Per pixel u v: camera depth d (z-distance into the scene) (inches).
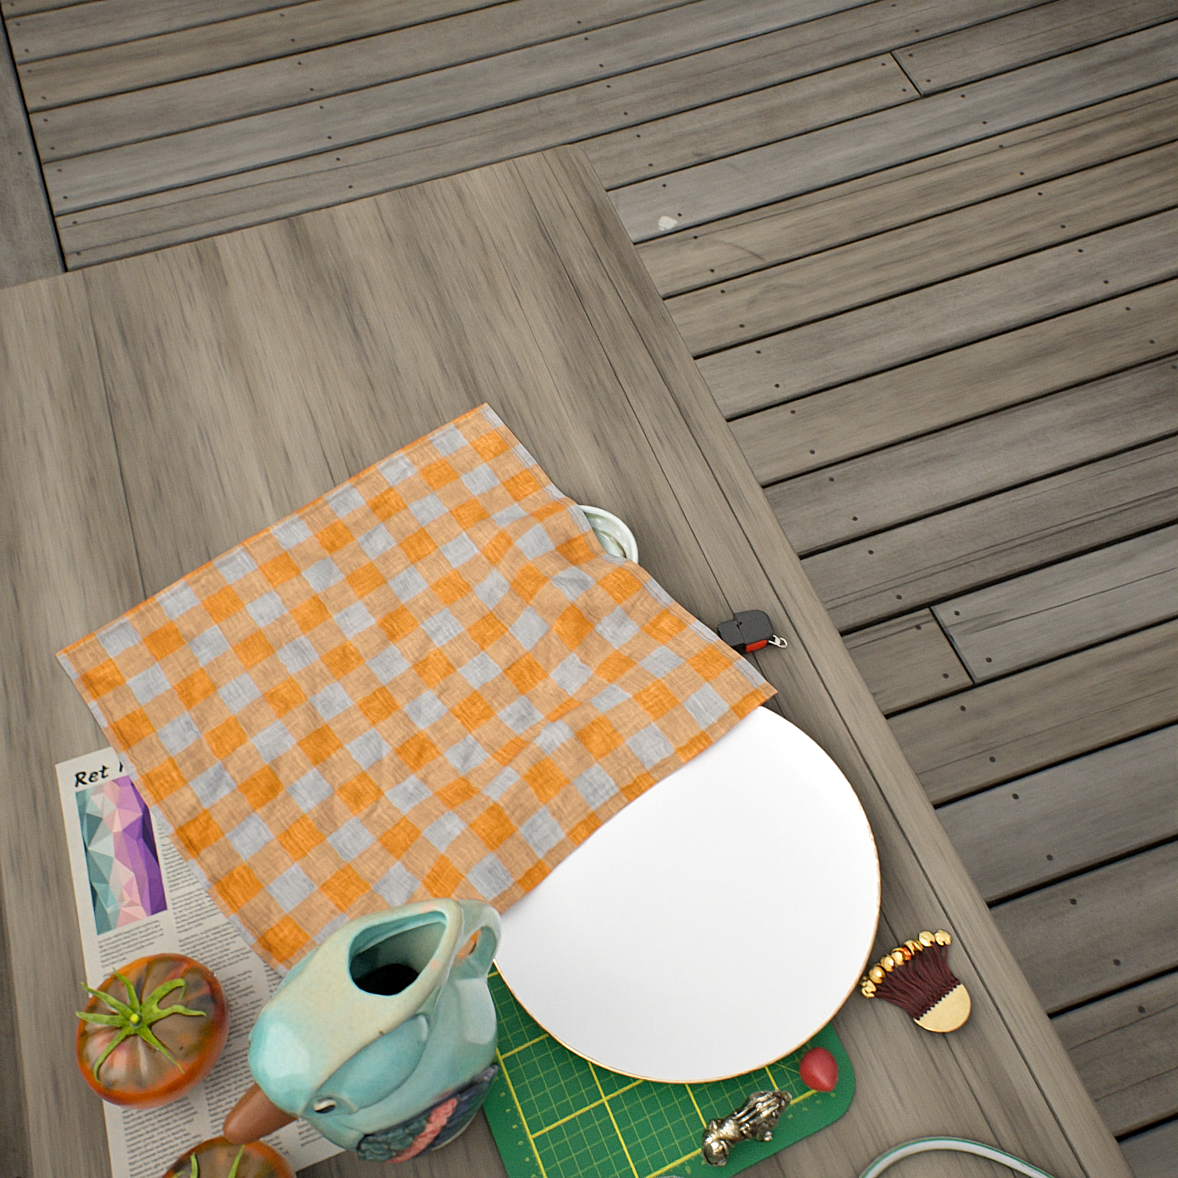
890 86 105.63
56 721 40.15
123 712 40.18
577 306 48.38
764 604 41.58
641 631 40.65
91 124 105.45
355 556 42.87
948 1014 34.74
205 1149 31.96
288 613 41.82
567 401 46.08
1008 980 35.45
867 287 94.77
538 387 46.44
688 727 38.45
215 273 49.61
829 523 84.39
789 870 36.70
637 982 35.25
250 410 46.20
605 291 48.72
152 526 43.75
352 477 44.53
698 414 45.62
